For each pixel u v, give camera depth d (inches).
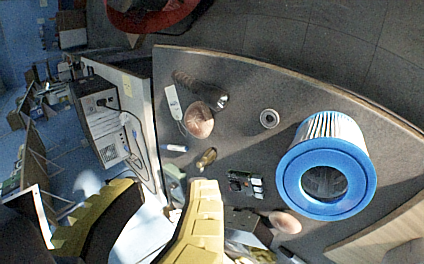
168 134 18.02
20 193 9.36
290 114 8.58
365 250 7.07
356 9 18.45
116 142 25.38
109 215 2.46
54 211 21.89
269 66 8.58
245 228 12.28
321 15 23.64
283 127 9.19
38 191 10.96
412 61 15.16
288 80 7.84
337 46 24.72
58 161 34.04
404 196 5.17
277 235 13.56
